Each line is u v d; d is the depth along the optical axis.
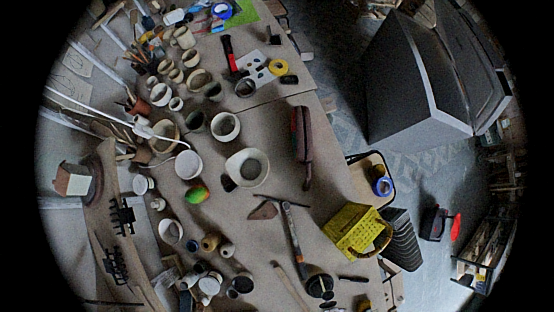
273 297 0.476
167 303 0.365
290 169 0.557
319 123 0.589
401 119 0.976
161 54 0.620
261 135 0.573
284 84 0.609
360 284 0.491
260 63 0.626
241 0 0.718
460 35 0.472
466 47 0.466
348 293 0.484
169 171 0.537
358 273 0.500
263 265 0.498
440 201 1.410
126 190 0.435
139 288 0.196
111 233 0.217
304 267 0.479
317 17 1.776
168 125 0.552
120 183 0.414
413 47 0.781
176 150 0.551
